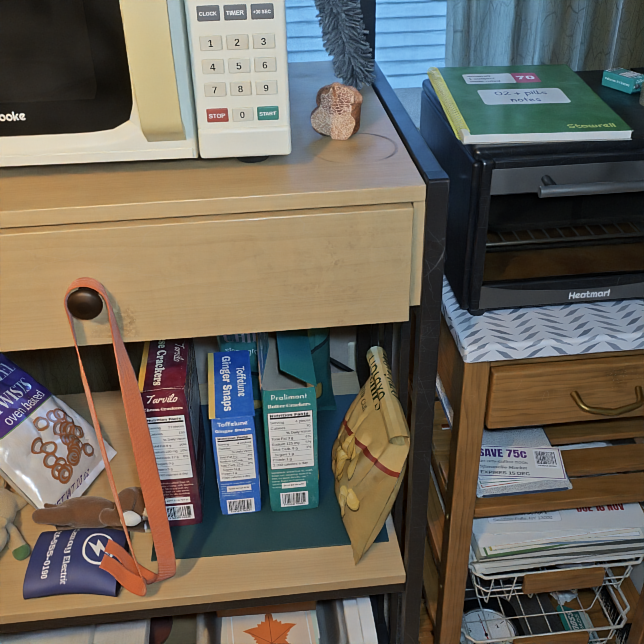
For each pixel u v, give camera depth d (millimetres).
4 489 1062
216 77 663
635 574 1320
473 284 854
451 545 1049
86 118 680
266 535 1020
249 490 1031
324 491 1084
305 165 745
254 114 682
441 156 922
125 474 1123
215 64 656
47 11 638
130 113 680
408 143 777
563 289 870
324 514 1049
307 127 832
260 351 980
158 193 698
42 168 751
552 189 767
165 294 724
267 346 921
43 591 928
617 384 928
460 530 1036
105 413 1236
